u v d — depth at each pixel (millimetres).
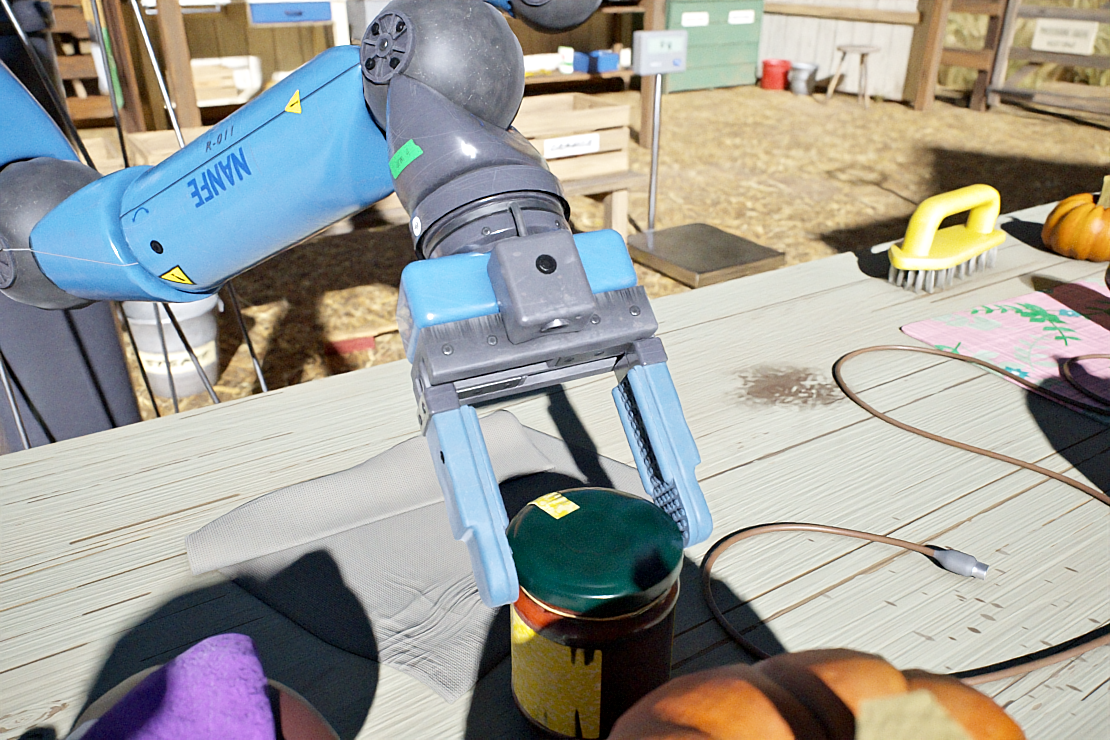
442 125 347
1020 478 534
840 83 7385
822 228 3888
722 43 7486
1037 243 961
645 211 4133
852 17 7104
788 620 421
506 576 309
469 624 417
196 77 5494
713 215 4058
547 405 618
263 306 3028
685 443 344
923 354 697
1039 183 4646
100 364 1029
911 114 6574
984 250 850
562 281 321
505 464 543
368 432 583
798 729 182
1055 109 6796
